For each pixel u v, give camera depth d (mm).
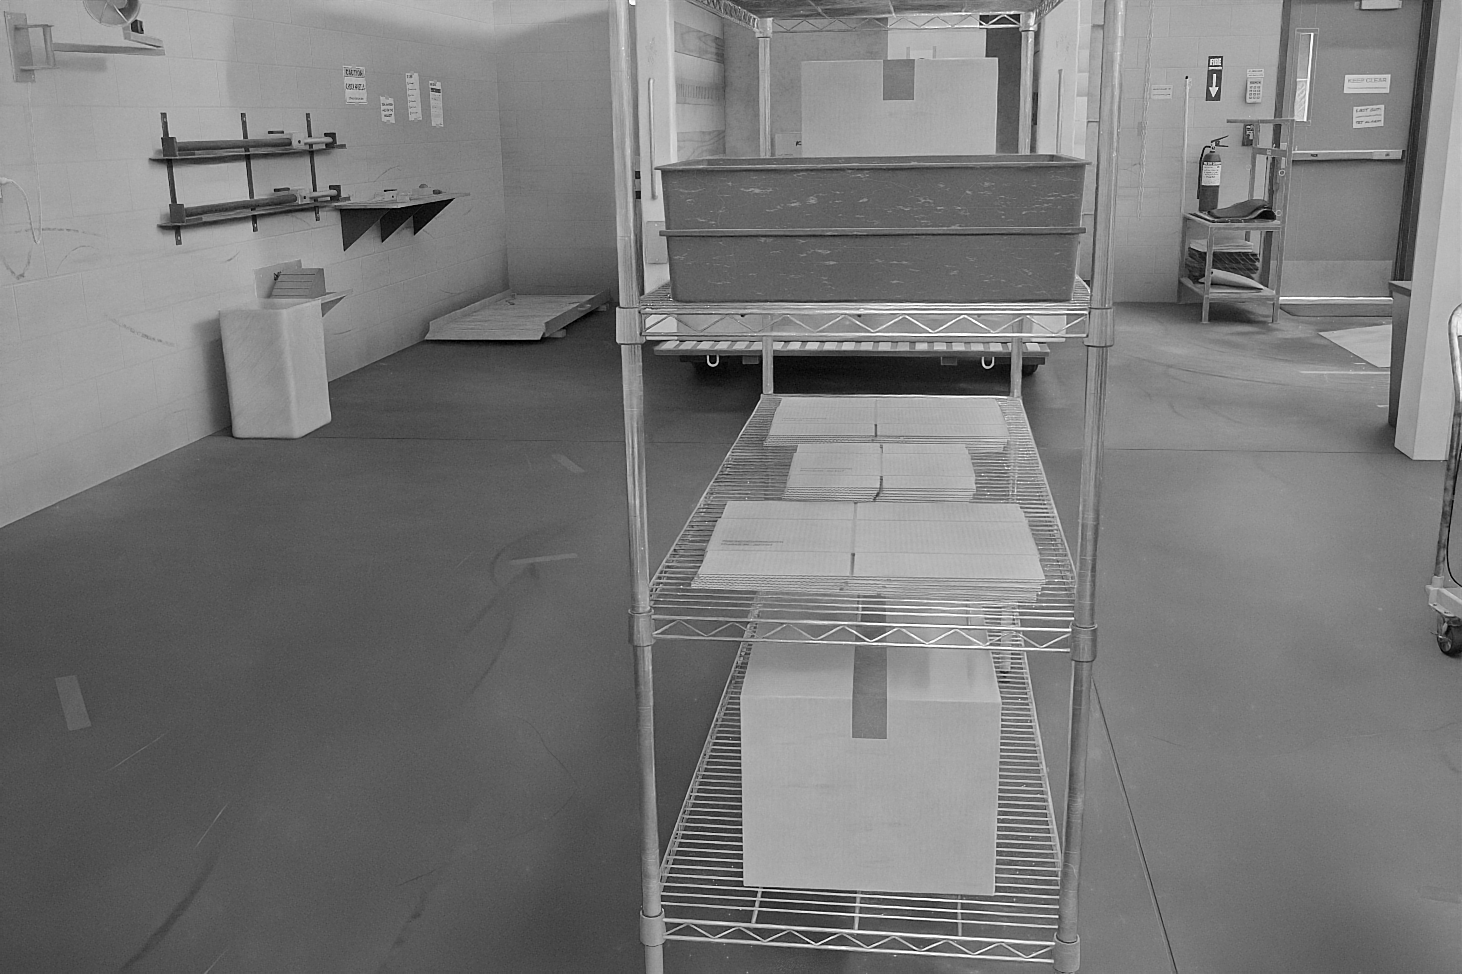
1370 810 2683
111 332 5409
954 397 3175
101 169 5320
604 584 4079
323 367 6278
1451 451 3400
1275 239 9863
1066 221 1664
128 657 3576
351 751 3017
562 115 10167
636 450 1743
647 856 1894
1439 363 5247
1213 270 8995
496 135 10176
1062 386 6922
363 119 7780
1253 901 2381
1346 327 8646
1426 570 4072
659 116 6053
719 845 2599
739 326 6250
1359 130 9596
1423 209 5283
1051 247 1676
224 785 2869
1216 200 9562
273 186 6727
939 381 7108
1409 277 9644
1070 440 5774
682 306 1727
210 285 6153
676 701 3248
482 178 9878
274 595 4033
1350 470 5216
